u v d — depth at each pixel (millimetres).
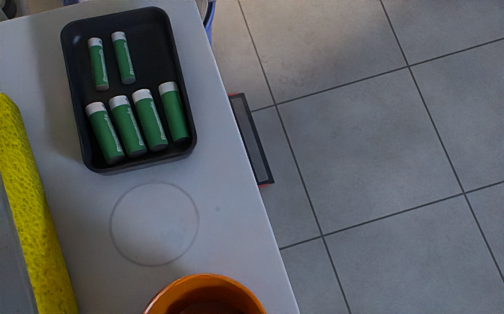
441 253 1346
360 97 1451
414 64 1476
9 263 430
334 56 1481
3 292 425
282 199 1378
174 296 427
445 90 1457
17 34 550
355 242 1351
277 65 1473
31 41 549
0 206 442
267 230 501
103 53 536
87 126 518
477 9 1519
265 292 487
